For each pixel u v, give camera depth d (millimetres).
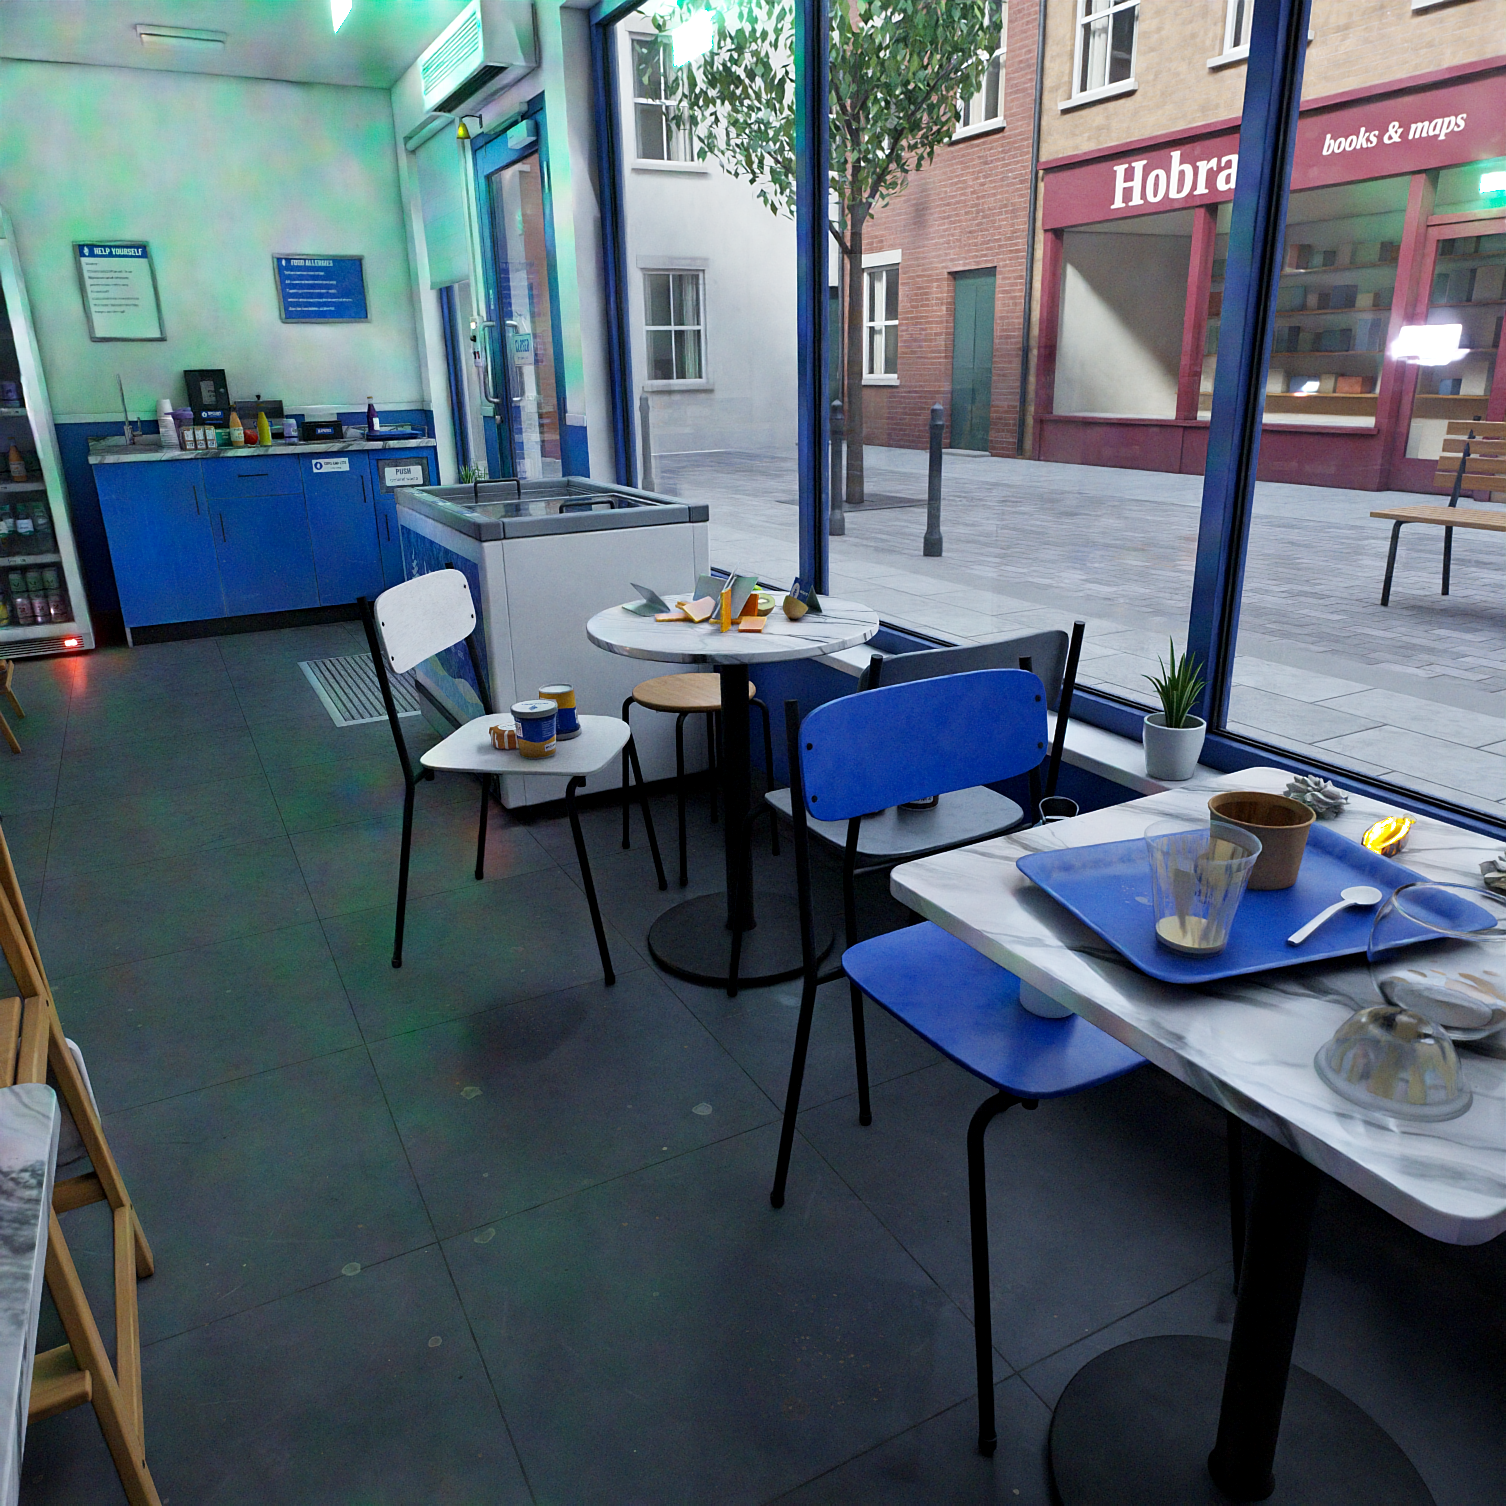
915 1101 2000
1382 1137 757
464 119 4795
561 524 3023
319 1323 1563
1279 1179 1131
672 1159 1869
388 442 5730
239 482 5483
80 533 5713
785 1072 2090
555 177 3989
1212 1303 1561
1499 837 1565
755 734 3333
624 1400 1436
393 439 5839
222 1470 1357
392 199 5955
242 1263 1672
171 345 5674
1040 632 1865
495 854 3056
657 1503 1305
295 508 5631
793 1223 1724
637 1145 1904
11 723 4323
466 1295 1604
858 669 2695
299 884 2905
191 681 4855
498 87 4221
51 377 5480
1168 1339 1480
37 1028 1344
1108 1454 1322
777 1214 1743
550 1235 1711
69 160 5284
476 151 4747
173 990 2418
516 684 3087
